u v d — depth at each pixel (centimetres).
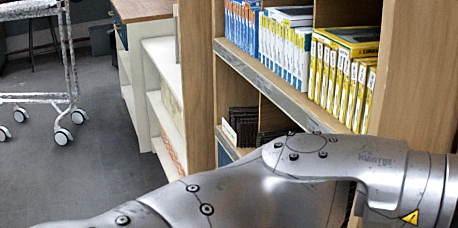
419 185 22.8
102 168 221.6
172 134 175.8
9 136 246.4
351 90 48.3
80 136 254.9
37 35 418.6
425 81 41.2
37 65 393.1
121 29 216.4
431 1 36.7
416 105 42.3
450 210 21.6
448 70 42.2
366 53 46.6
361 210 25.1
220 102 96.1
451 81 43.2
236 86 95.8
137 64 212.9
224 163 97.7
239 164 26.8
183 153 161.7
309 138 27.0
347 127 50.7
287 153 25.8
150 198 21.7
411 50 38.4
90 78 350.8
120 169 221.1
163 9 217.5
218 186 22.9
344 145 25.7
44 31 420.1
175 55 166.9
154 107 200.6
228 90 95.5
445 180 22.5
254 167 26.2
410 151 24.9
